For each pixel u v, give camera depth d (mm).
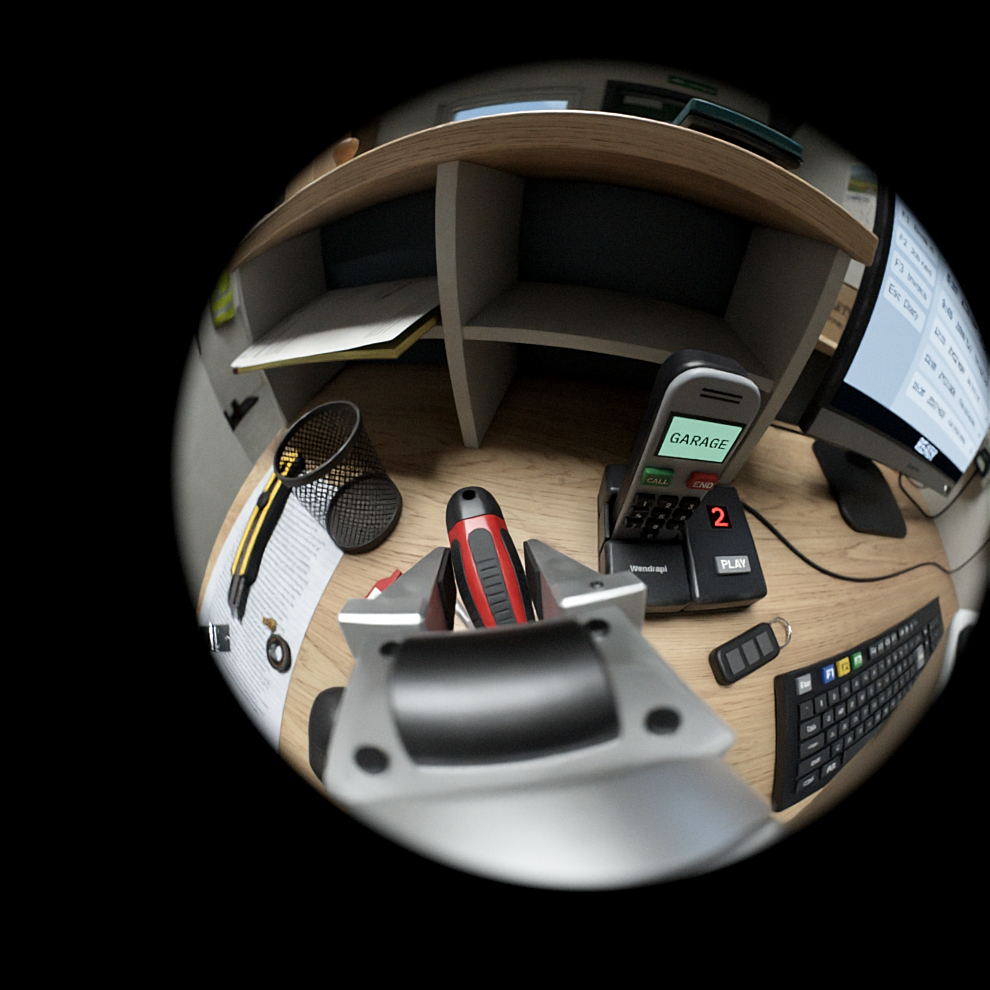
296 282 199
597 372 392
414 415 311
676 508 178
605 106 666
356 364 382
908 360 152
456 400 243
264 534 163
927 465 222
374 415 303
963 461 188
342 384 340
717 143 72
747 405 117
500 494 257
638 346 202
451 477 261
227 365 957
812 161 450
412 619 60
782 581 229
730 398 115
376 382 348
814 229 102
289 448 247
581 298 265
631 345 202
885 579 232
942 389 148
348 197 98
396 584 82
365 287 269
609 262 277
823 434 236
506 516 243
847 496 306
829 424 227
